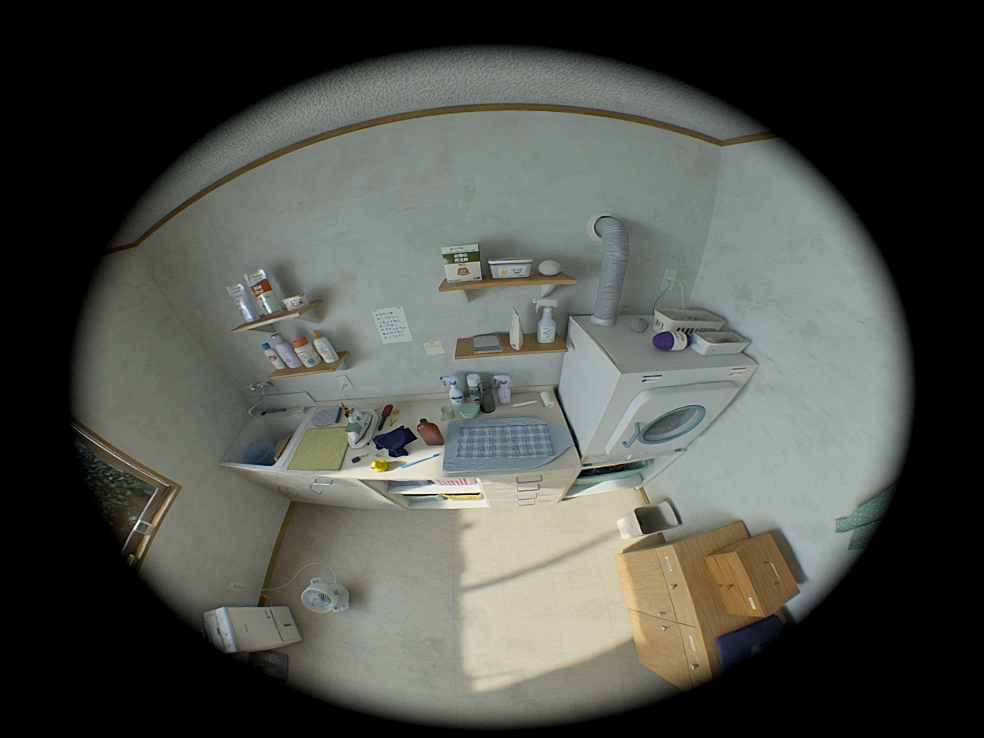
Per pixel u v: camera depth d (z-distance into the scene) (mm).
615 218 648
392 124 403
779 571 337
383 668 606
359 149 457
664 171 521
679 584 553
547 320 942
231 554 832
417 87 249
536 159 537
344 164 491
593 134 446
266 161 396
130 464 491
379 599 1008
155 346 670
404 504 1484
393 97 277
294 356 998
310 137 373
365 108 302
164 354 728
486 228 740
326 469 1008
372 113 337
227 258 653
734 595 380
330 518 1492
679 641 405
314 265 774
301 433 1223
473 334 1102
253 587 834
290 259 733
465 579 1149
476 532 1427
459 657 708
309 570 1116
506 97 331
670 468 1226
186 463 792
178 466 737
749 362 644
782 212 348
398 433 1166
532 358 1227
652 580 719
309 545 1282
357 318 991
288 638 600
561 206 674
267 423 1399
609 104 321
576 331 950
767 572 353
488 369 1271
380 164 516
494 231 750
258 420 1355
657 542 1199
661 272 861
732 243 601
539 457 1002
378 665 619
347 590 1028
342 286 865
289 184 499
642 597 748
